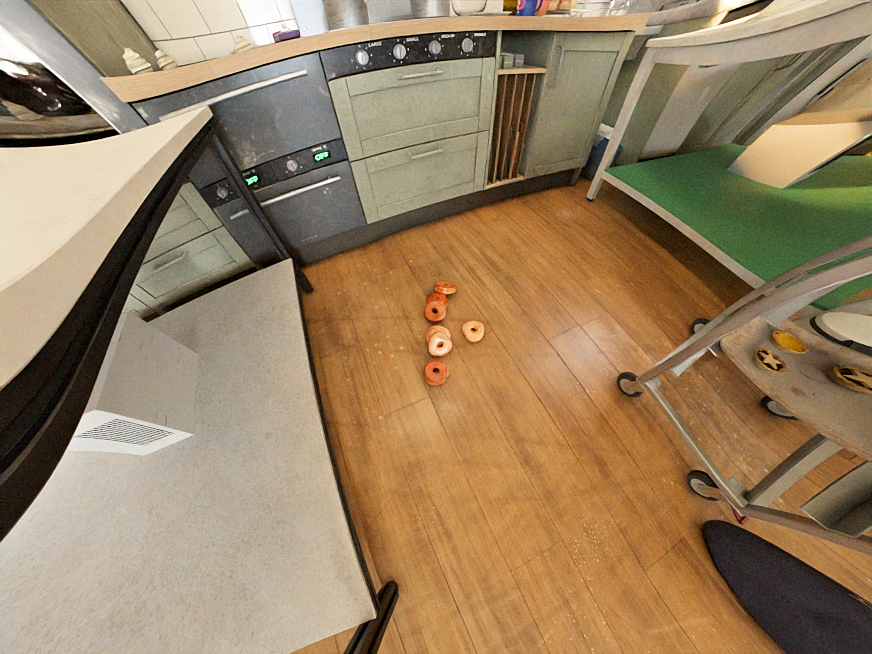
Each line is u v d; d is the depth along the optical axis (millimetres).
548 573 574
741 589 476
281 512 518
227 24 749
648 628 479
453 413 844
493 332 1004
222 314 866
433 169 1123
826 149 1026
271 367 729
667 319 971
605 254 1207
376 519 687
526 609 533
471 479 730
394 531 667
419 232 1387
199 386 709
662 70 1169
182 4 690
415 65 747
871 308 635
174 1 683
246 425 635
